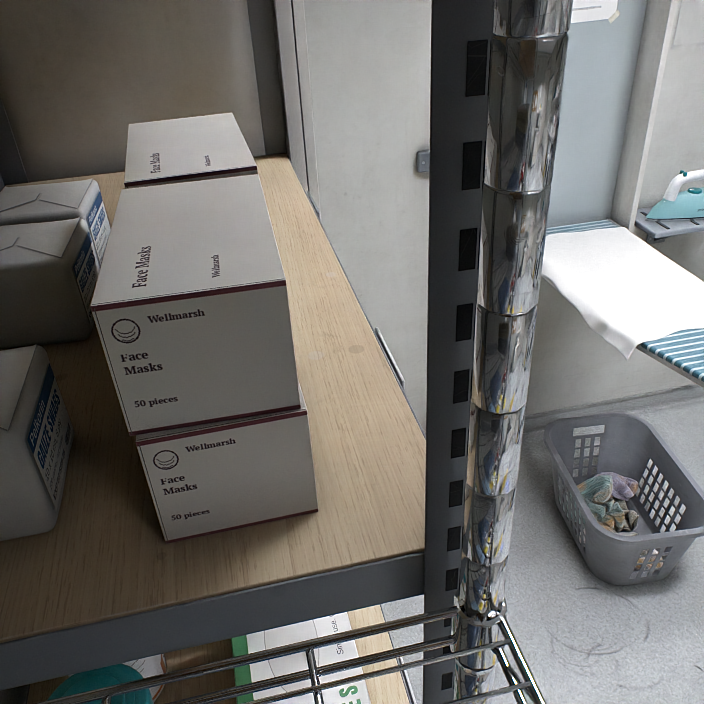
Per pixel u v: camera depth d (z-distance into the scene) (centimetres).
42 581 40.5
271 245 38.6
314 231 83.1
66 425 49.1
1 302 60.2
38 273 59.4
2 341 62.3
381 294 216.1
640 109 194.5
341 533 42.5
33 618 38.4
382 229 204.0
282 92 104.2
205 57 103.4
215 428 38.6
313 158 115.6
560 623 193.3
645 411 270.4
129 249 39.1
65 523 44.4
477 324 27.7
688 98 203.3
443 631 45.5
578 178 208.5
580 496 197.6
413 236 207.6
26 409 41.7
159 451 38.5
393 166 194.1
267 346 36.8
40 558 42.0
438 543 40.5
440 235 29.4
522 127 22.5
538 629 192.1
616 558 193.0
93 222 73.1
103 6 96.9
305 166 115.9
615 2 182.1
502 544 34.0
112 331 34.5
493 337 27.3
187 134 59.6
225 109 108.0
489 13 25.0
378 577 41.4
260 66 103.7
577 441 257.7
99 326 34.2
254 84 107.0
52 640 38.0
